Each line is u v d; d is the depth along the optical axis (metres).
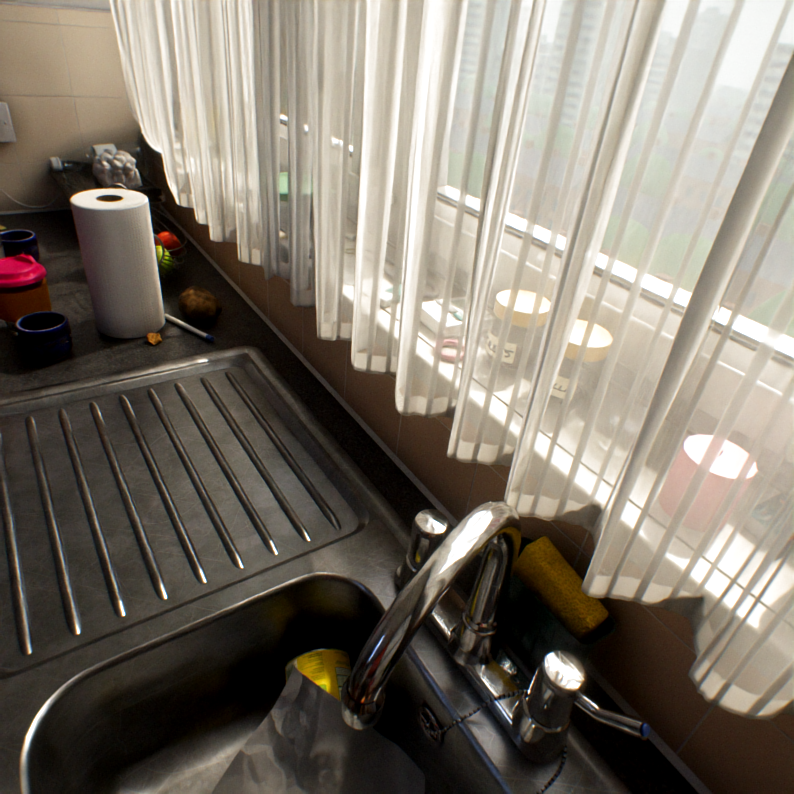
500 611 0.522
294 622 0.655
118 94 1.476
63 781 0.521
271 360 1.005
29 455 0.763
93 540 0.659
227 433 0.840
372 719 0.331
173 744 0.623
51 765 0.502
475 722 0.520
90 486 0.728
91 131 1.485
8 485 0.714
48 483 0.723
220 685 0.633
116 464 0.758
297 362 1.008
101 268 0.943
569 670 0.457
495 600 0.506
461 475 0.688
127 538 0.666
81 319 1.061
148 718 0.593
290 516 0.713
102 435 0.803
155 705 0.590
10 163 1.427
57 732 0.510
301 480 0.769
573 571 0.528
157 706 0.592
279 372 0.976
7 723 0.483
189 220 1.423
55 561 0.627
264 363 0.983
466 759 0.517
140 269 0.968
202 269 1.300
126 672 0.548
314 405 0.906
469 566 0.670
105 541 0.656
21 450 0.770
